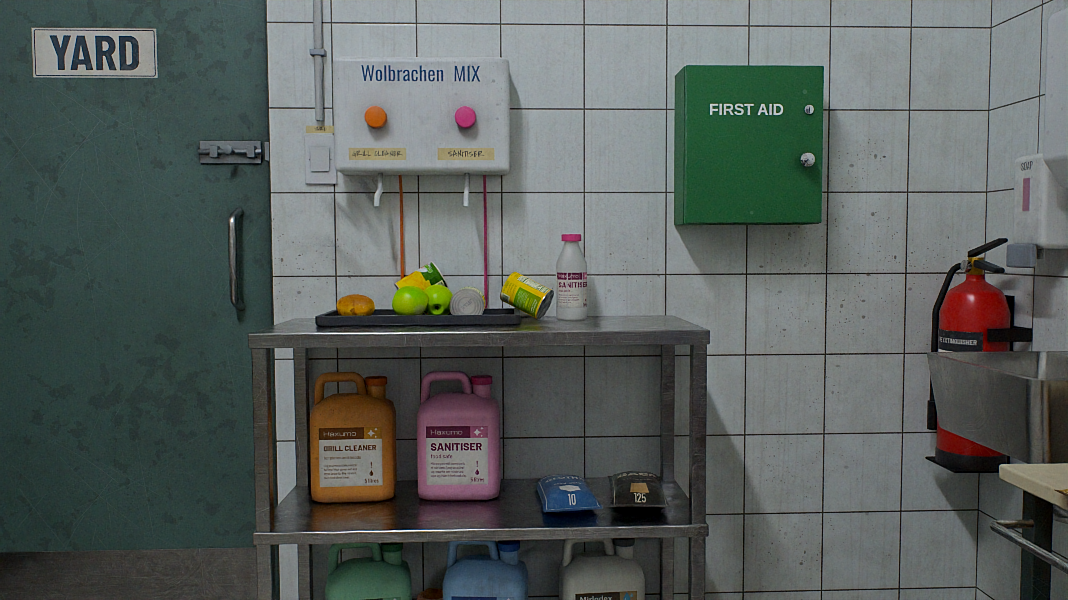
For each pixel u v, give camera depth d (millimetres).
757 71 1946
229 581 2201
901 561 2166
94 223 2134
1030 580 1173
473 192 2064
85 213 2132
